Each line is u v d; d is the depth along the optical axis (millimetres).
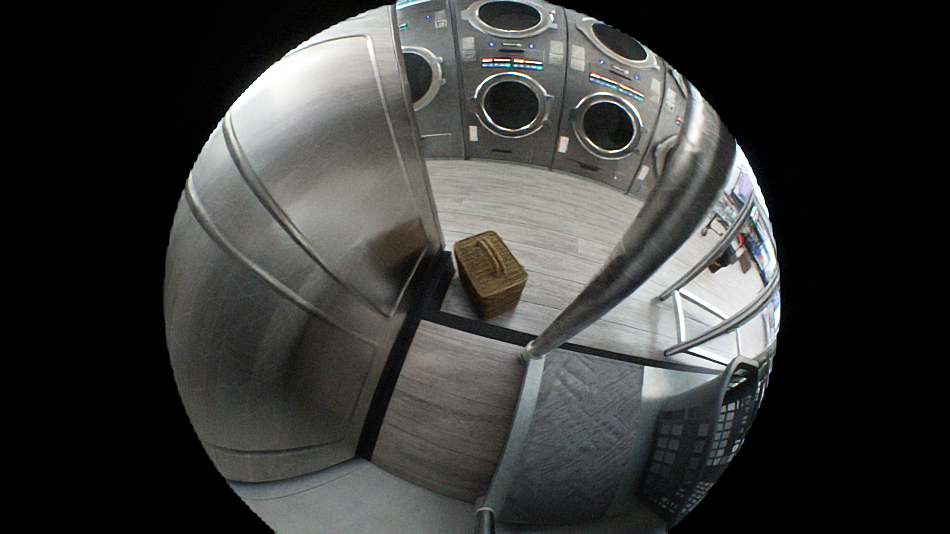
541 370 402
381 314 451
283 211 156
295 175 150
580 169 1297
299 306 220
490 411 507
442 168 1529
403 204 423
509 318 803
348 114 171
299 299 217
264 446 117
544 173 1412
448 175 1441
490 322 800
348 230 287
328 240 251
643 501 141
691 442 126
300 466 181
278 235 160
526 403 370
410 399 533
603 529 151
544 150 1274
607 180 1265
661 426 257
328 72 79
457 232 1068
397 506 258
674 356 617
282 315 191
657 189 66
